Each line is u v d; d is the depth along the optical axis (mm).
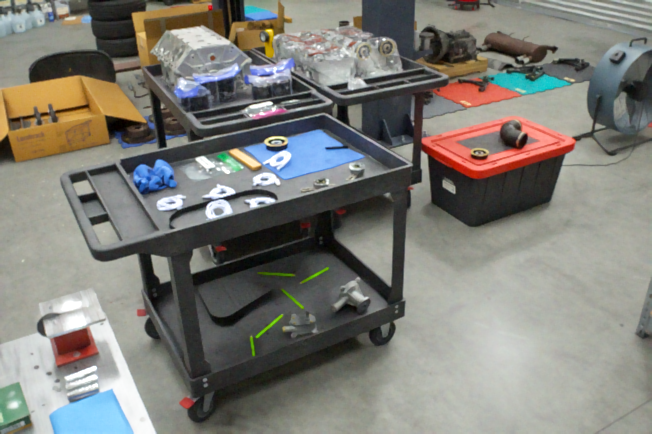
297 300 2685
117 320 2878
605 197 3807
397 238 2407
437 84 3170
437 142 3627
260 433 2280
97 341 1396
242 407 2394
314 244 3037
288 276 2844
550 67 6224
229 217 1977
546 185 3679
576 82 5801
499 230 3497
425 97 5432
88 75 6260
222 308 2592
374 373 2539
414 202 3812
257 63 3680
